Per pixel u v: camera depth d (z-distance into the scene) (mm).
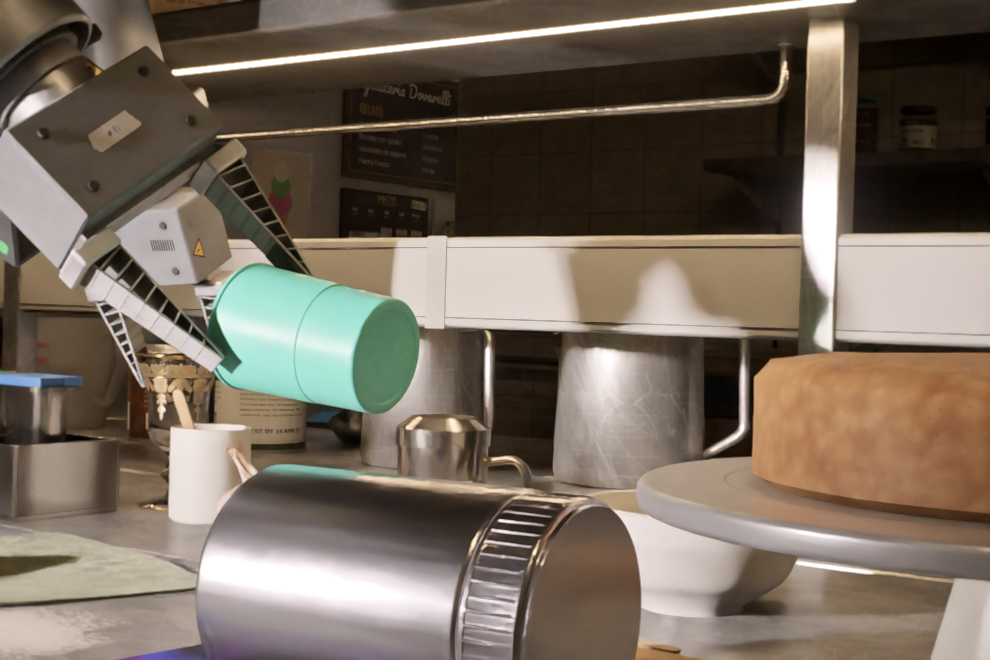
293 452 1755
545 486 1492
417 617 558
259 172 7639
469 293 1290
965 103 3996
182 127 842
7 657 716
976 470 480
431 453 1078
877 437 502
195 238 1192
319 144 8000
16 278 1676
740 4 1052
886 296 1062
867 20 1095
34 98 815
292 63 1365
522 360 3933
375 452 1624
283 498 619
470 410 1632
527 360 3923
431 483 608
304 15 1185
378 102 8324
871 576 1017
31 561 960
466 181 5022
